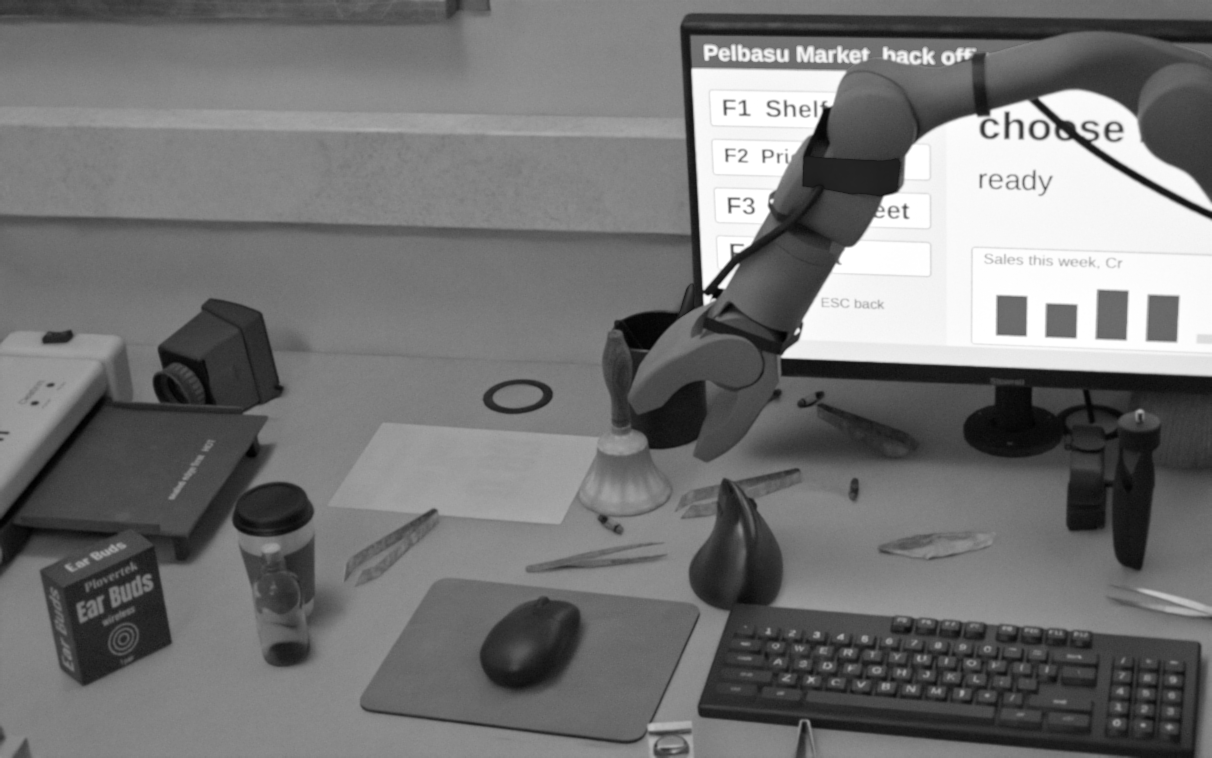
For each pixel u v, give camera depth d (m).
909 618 1.869
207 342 2.247
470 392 2.298
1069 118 1.913
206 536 2.089
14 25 2.300
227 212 2.292
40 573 1.875
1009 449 2.119
